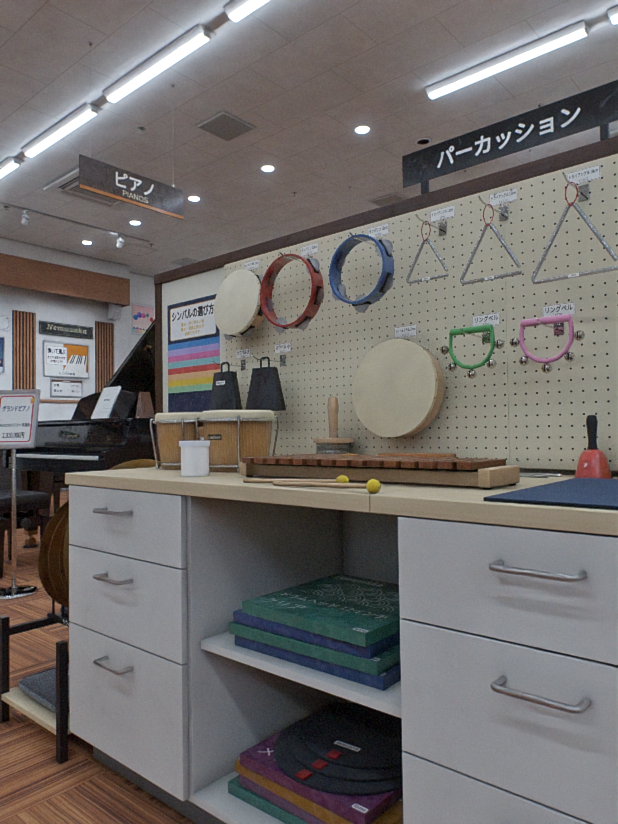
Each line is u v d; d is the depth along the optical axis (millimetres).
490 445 1453
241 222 8240
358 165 6515
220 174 6692
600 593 766
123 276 10186
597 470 1216
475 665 874
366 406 1599
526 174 1418
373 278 1681
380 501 982
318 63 4692
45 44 4416
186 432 1708
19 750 1715
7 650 1897
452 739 896
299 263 1861
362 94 5136
